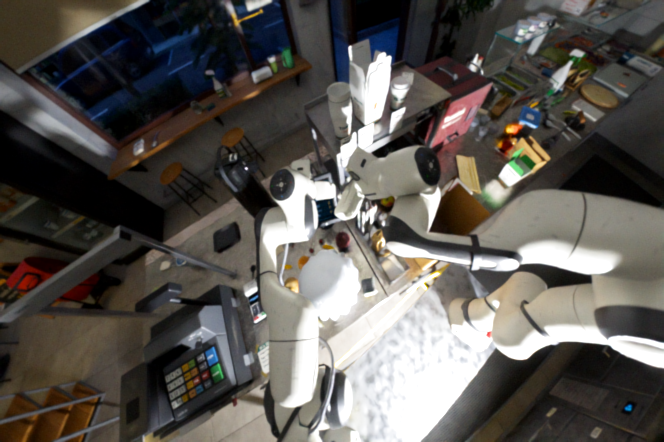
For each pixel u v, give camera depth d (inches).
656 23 48.61
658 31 48.96
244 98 70.46
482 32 94.08
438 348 28.85
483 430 43.55
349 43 69.75
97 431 53.06
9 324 76.78
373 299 29.98
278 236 17.48
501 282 58.66
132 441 18.06
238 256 36.52
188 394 22.25
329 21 72.89
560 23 71.20
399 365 28.66
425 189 12.35
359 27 154.39
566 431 31.13
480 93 33.04
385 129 25.62
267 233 17.28
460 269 33.67
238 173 26.36
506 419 43.64
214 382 22.48
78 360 64.65
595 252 7.34
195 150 82.79
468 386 48.32
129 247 17.82
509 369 48.29
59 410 48.50
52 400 50.02
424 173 11.55
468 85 32.78
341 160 25.23
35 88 45.41
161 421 20.08
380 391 27.47
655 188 63.56
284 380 11.40
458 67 35.87
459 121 37.01
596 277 9.32
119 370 61.40
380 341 30.57
